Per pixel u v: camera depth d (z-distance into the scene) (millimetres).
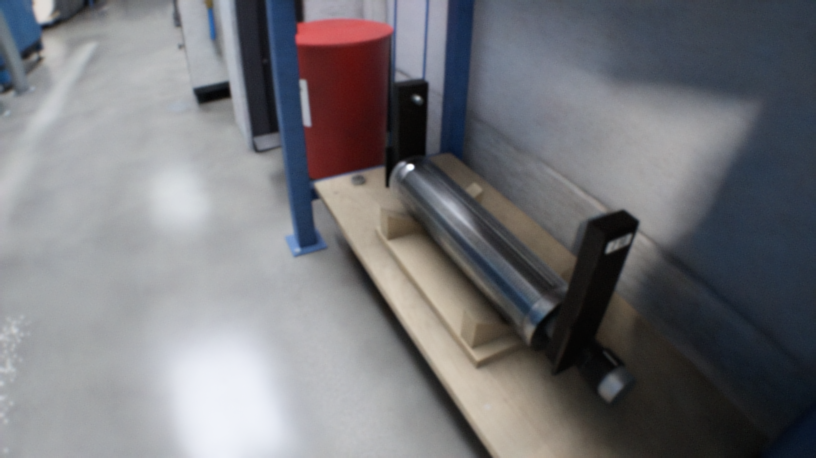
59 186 1362
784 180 477
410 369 832
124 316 907
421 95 797
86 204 1267
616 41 675
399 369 831
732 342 605
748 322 577
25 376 750
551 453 515
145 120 1795
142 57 2739
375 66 1143
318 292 990
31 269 1014
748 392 585
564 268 794
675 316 710
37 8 4538
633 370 611
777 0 419
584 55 749
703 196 609
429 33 1197
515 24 885
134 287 982
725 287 603
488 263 643
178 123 1747
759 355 559
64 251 1079
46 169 1471
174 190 1325
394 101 799
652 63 625
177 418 723
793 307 497
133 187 1344
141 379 781
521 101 945
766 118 479
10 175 1446
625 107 703
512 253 633
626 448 512
